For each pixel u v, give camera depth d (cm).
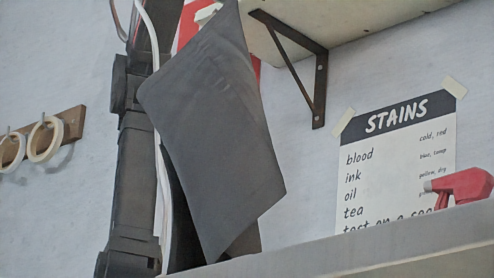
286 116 201.6
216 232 130.8
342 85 195.0
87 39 251.7
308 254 108.6
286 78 204.9
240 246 138.0
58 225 235.7
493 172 168.5
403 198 177.9
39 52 263.0
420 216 101.3
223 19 147.0
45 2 268.7
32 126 251.9
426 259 100.1
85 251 226.8
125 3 246.6
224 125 135.5
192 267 144.4
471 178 159.8
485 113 173.0
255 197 131.6
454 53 181.0
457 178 161.1
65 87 251.1
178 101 140.2
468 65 178.3
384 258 102.4
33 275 235.6
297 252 109.6
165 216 165.1
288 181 195.9
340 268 105.4
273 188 132.6
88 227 228.8
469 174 160.2
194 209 133.4
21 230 243.9
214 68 140.5
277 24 193.1
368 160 185.3
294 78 194.0
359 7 187.4
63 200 237.5
